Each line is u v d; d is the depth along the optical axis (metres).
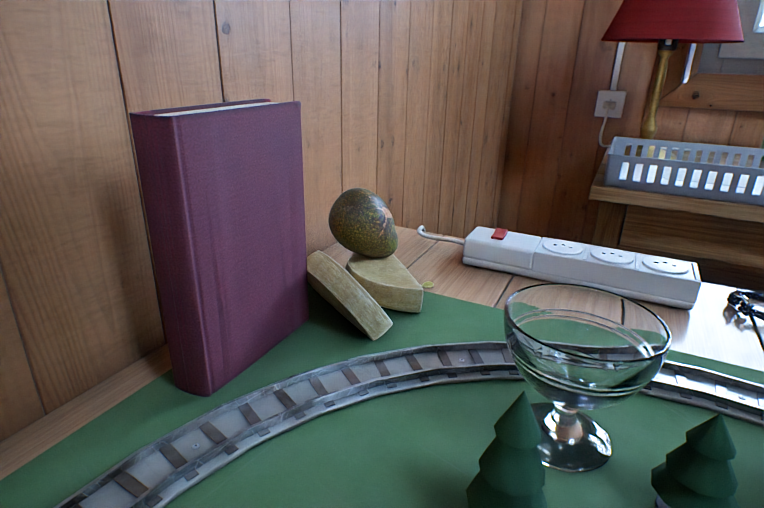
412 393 0.408
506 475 0.263
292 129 0.430
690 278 0.547
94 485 0.304
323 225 0.701
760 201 0.863
